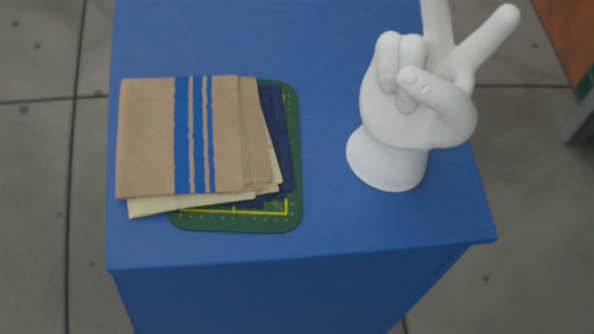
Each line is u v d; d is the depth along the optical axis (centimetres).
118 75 64.1
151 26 68.2
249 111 62.4
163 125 59.7
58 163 167.9
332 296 71.4
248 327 78.4
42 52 187.3
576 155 195.6
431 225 59.9
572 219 182.0
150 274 57.9
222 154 59.0
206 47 67.6
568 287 169.4
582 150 197.2
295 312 75.1
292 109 64.5
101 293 150.9
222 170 58.2
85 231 158.8
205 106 61.6
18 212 158.4
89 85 183.0
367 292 72.1
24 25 192.3
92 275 152.9
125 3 69.6
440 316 160.2
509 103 202.7
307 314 76.6
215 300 67.0
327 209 59.3
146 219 56.2
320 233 57.9
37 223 157.7
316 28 71.3
